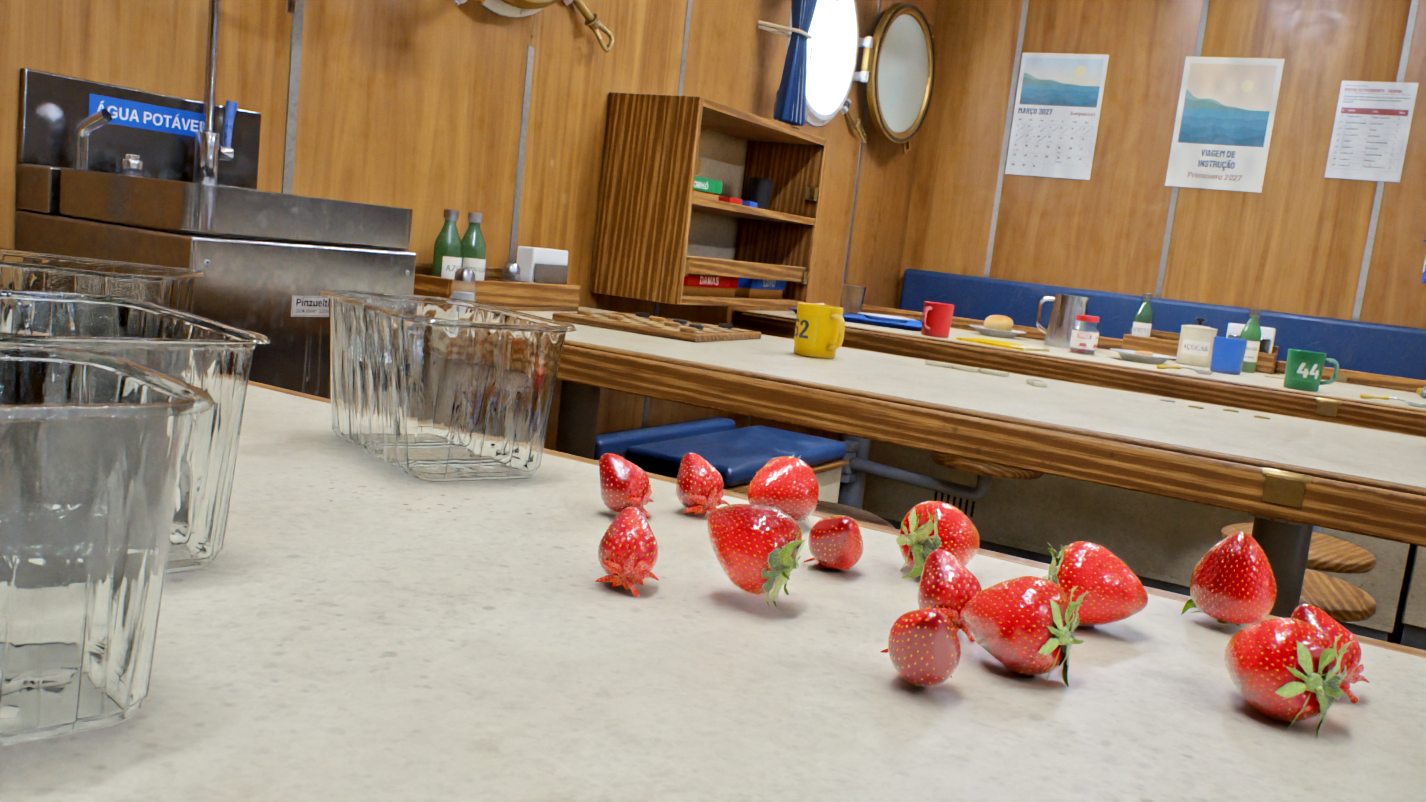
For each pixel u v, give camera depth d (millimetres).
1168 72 3991
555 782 370
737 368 1718
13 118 1550
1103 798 405
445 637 486
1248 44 3866
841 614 581
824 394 1610
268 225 1488
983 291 4301
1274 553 1667
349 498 696
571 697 439
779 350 2126
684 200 2601
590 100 2629
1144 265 4068
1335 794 432
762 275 2985
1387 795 437
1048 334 3409
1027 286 4223
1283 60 3815
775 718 441
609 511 740
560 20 2492
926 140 4418
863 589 630
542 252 2426
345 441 860
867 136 4011
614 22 2659
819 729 436
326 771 360
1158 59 4003
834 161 3812
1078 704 494
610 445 2801
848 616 579
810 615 574
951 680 505
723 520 572
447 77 2231
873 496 4184
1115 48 4069
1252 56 3863
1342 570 2423
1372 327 3705
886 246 4332
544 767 379
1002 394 1795
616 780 376
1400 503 1283
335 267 1594
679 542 684
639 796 367
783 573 562
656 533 698
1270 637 494
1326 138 3774
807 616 571
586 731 410
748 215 2971
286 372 1551
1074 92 4141
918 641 473
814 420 1619
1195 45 3944
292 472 744
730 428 3327
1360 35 3709
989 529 3985
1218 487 1372
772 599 573
